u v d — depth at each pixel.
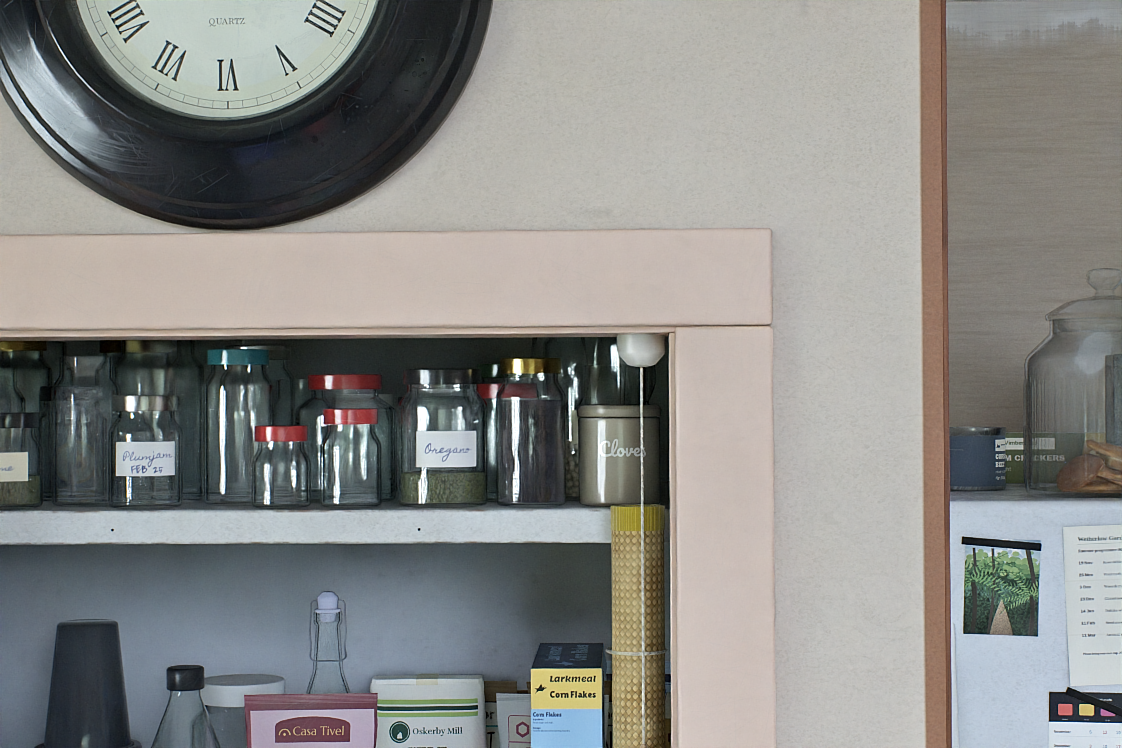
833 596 1.705
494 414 2.523
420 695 2.226
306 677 2.530
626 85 1.718
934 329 1.703
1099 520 2.021
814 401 1.707
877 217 1.707
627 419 1.931
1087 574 2.020
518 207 1.722
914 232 1.705
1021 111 2.714
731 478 1.691
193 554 2.539
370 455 2.529
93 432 2.418
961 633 2.026
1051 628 2.021
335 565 2.530
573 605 2.515
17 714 2.547
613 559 1.863
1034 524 2.024
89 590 2.544
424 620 2.524
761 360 1.691
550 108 1.721
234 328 1.715
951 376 2.714
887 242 1.706
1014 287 2.711
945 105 1.706
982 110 2.716
